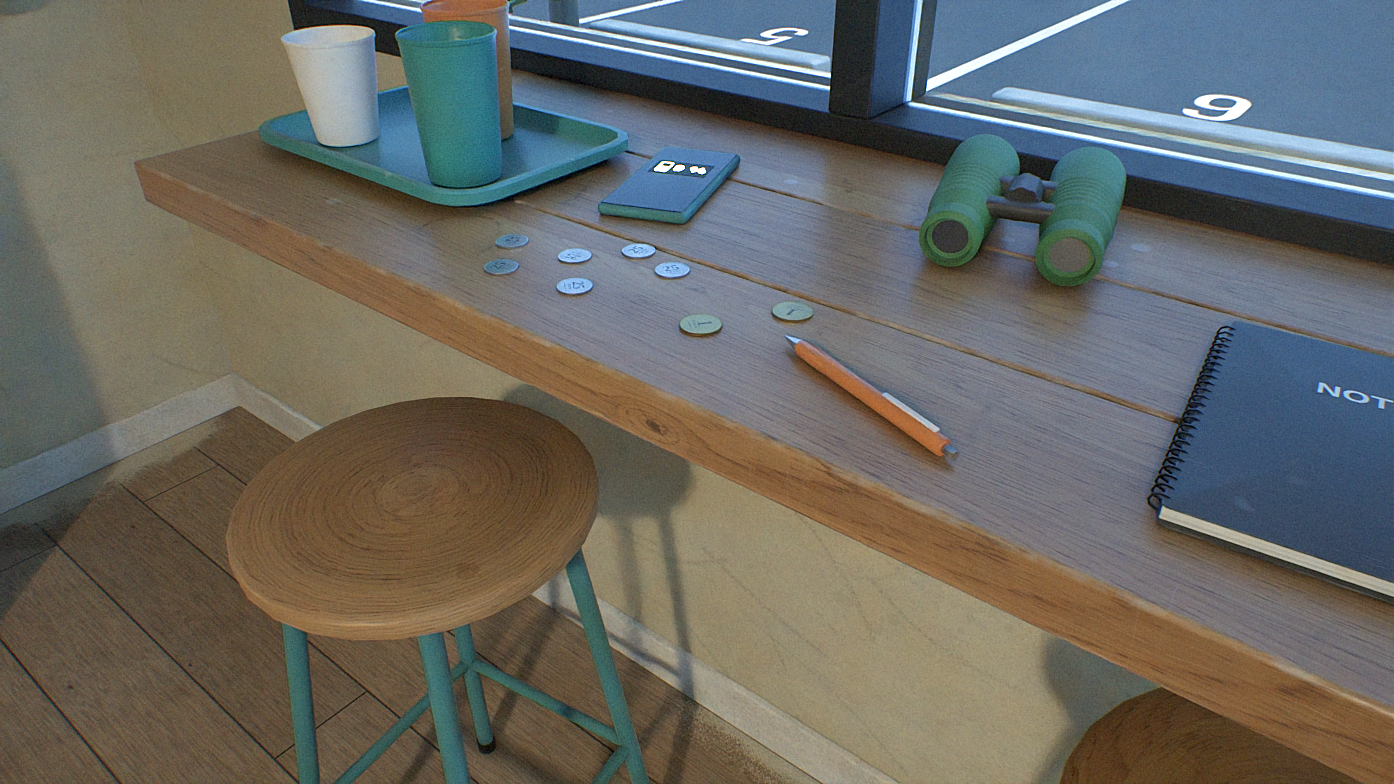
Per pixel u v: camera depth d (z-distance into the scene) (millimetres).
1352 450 456
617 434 1332
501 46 846
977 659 1079
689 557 1348
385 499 875
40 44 1668
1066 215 632
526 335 581
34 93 1685
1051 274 632
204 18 1569
